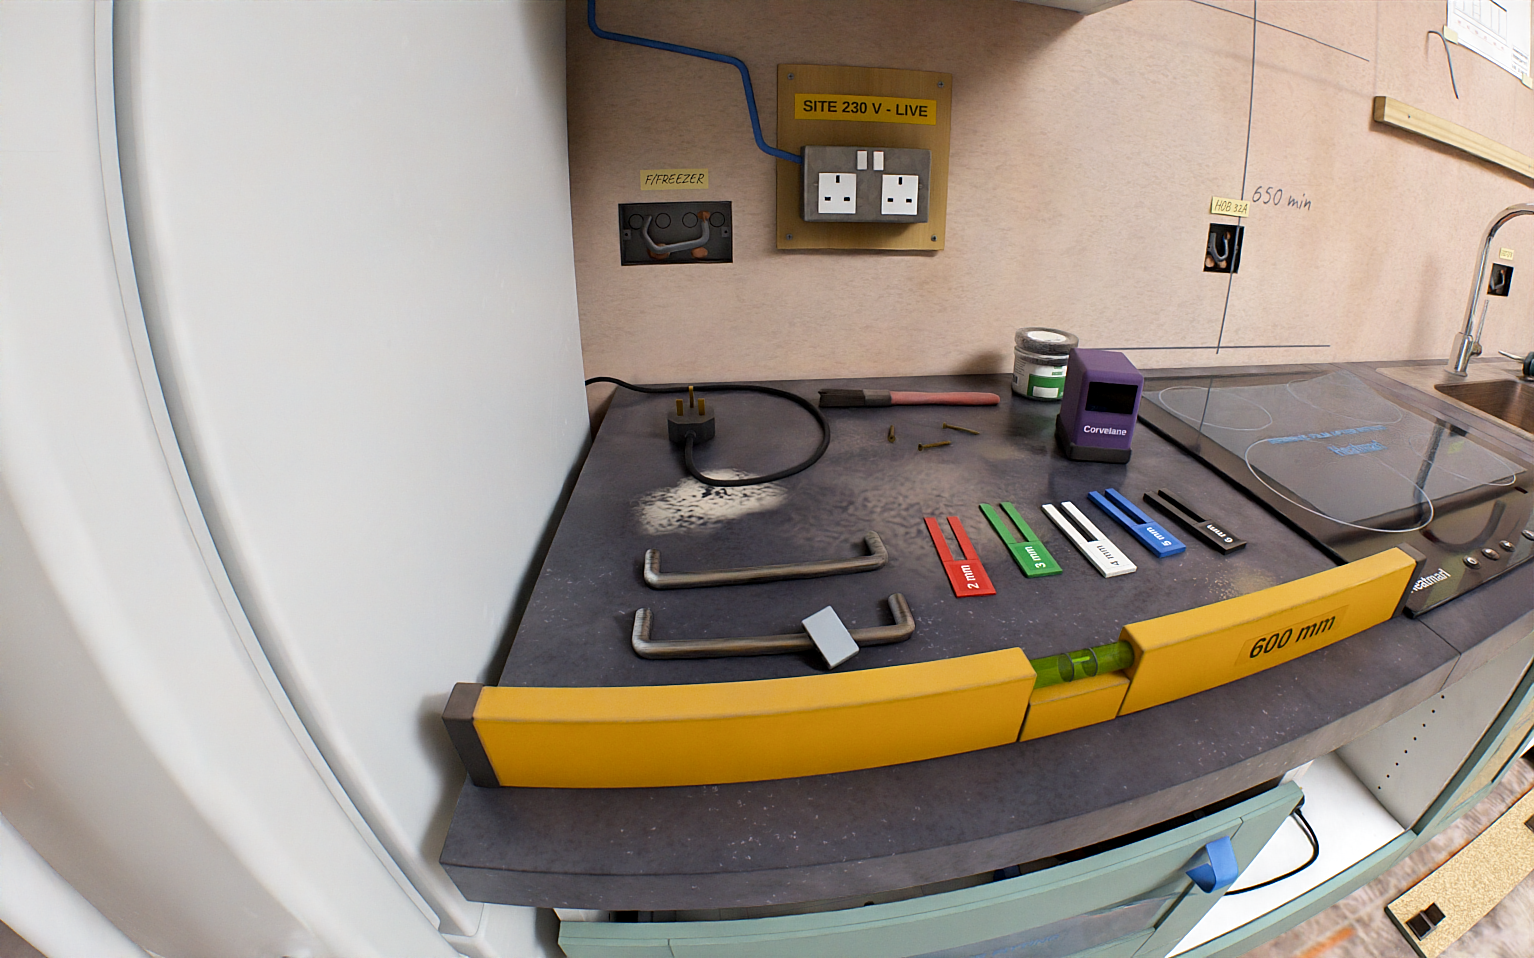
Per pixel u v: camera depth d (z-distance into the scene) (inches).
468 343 14.37
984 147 29.08
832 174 26.51
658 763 9.74
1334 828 26.08
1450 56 29.94
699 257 29.75
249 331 6.53
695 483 21.32
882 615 14.95
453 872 7.97
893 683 10.28
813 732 9.94
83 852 4.90
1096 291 32.37
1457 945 20.59
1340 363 36.33
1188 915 17.05
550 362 21.87
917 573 16.61
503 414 16.76
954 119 28.46
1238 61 28.85
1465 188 33.74
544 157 20.73
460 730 8.92
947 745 10.63
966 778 10.27
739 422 26.43
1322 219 32.83
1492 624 11.49
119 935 3.15
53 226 3.37
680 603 15.25
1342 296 34.99
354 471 9.07
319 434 8.12
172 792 4.41
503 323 16.95
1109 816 9.50
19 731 3.93
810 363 31.66
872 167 26.67
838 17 26.25
